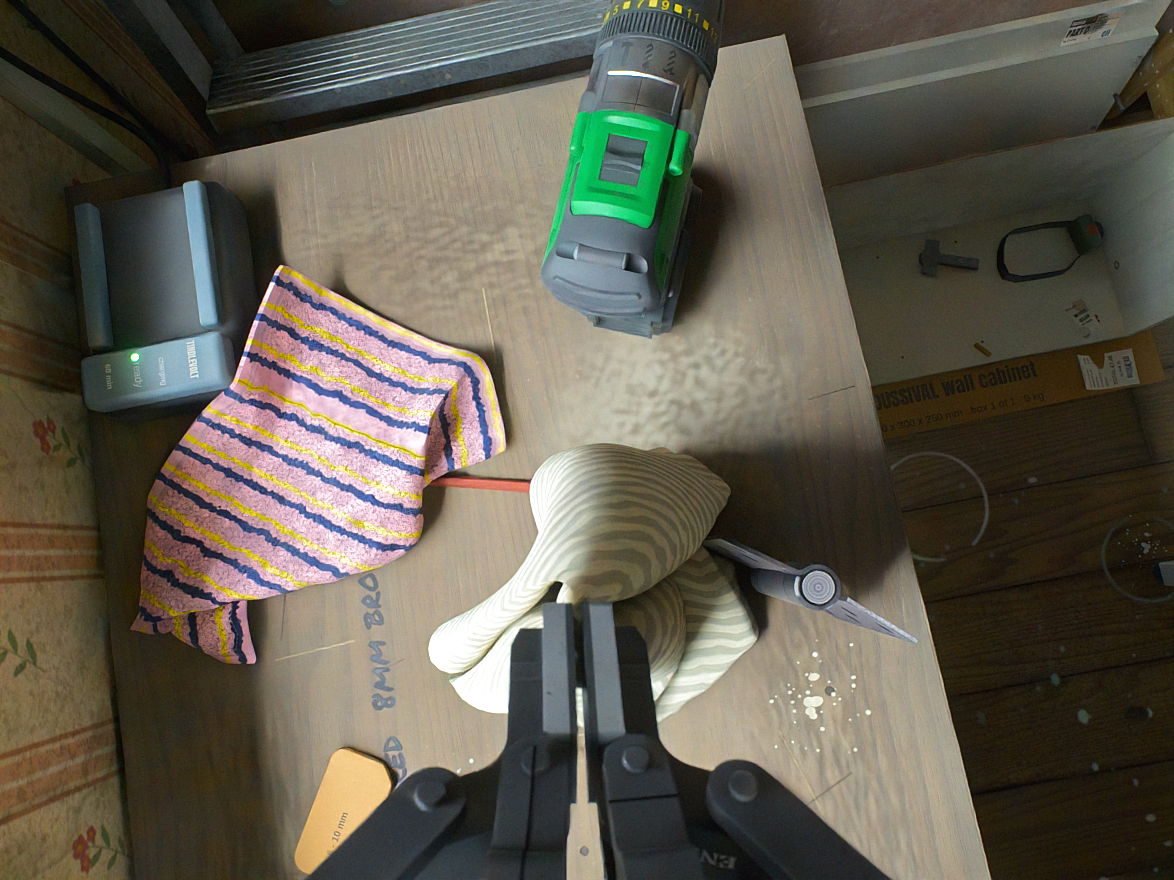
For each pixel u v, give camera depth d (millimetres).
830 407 566
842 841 138
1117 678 1281
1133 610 1292
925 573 1319
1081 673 1289
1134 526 1309
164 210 565
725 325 578
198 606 543
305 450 572
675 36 367
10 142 584
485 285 593
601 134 361
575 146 366
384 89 732
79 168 662
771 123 595
